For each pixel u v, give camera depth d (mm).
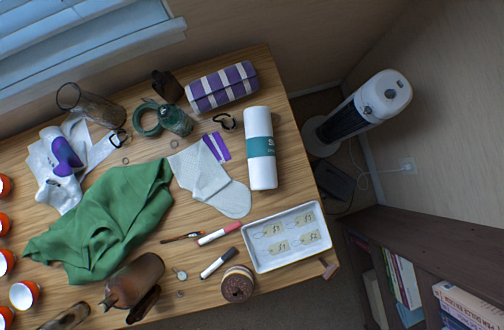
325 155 1416
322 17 673
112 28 497
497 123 557
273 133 669
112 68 600
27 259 649
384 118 679
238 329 1378
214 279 650
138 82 724
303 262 653
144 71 675
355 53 1026
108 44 495
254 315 1383
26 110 618
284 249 649
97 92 685
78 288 646
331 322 1381
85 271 599
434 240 703
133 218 607
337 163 1428
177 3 461
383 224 1028
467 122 653
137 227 608
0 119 604
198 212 659
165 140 668
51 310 642
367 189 1421
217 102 624
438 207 894
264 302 1388
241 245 655
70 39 496
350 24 754
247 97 674
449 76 665
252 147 601
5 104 534
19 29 382
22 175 662
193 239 655
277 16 614
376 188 1389
